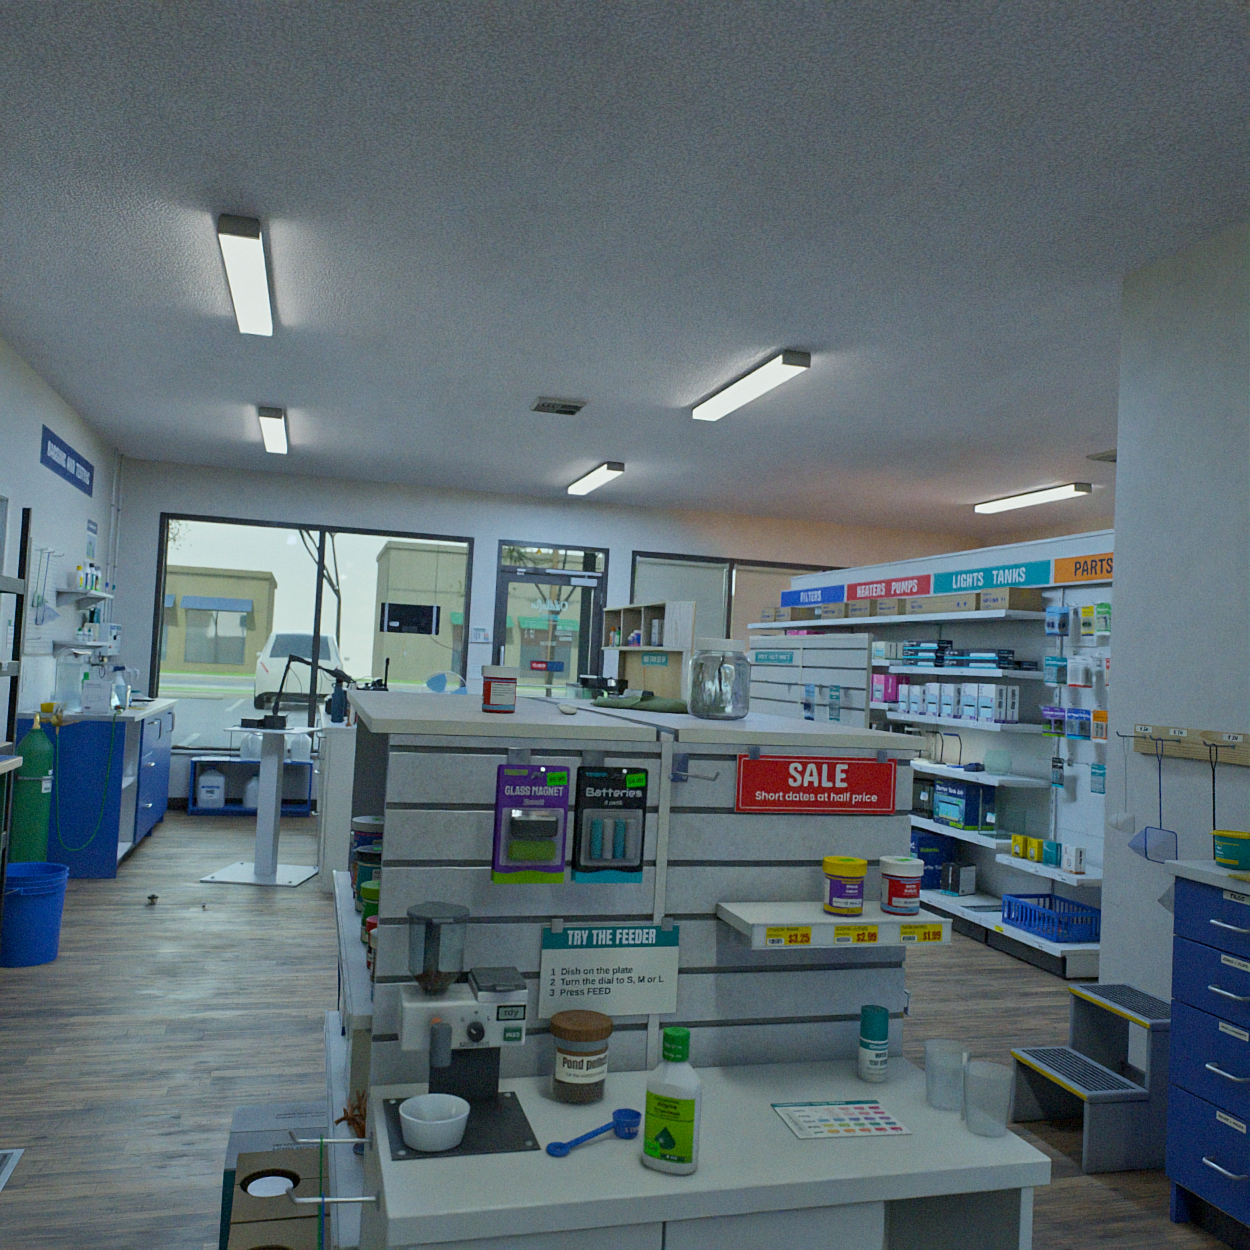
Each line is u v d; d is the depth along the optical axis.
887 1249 1.626
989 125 2.802
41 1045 3.551
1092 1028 3.401
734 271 3.919
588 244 3.736
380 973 1.448
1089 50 2.450
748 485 8.429
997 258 3.676
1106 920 3.681
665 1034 1.248
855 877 1.530
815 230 3.520
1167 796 3.454
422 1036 1.307
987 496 8.375
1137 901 3.550
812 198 3.285
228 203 3.544
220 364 5.591
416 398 6.116
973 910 5.718
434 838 1.472
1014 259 3.677
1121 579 3.708
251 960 4.630
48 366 5.815
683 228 3.558
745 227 3.525
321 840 5.994
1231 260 3.334
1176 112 2.693
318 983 4.359
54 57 2.703
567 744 1.525
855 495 8.641
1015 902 5.376
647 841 1.554
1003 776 5.783
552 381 5.592
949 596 6.265
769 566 10.151
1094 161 2.965
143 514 8.650
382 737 2.462
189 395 6.329
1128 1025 3.432
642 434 6.765
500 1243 1.148
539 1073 1.504
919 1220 1.552
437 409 6.364
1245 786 3.170
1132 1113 3.039
